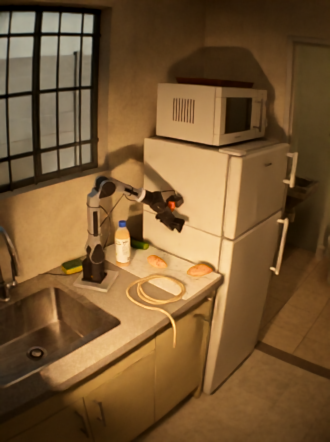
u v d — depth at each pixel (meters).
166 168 1.694
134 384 1.370
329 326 2.590
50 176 1.570
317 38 1.582
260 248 1.842
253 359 2.297
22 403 0.865
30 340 1.368
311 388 1.985
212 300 1.600
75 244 1.688
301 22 1.593
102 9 1.476
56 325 1.483
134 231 1.996
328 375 2.078
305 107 3.436
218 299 1.701
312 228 3.760
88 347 1.144
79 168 1.674
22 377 0.963
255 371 2.184
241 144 1.676
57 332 1.440
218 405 1.912
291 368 2.186
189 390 1.824
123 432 1.419
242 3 1.769
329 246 3.043
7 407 0.837
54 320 1.510
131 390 1.365
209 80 1.522
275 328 2.612
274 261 2.182
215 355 1.820
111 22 1.466
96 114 1.674
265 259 1.950
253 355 2.336
